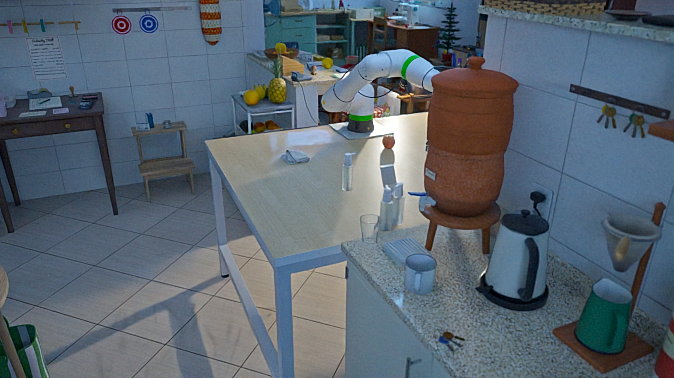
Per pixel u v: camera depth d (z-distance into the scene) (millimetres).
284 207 2008
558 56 1356
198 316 2699
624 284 1287
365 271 1503
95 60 3769
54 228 3537
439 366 1241
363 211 1984
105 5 3662
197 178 4345
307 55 3912
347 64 6742
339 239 1788
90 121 3419
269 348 2167
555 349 1208
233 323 2651
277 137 2770
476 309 1341
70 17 3601
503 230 1319
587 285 1372
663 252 1178
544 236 1287
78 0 3582
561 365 1161
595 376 1131
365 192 2143
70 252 3258
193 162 4378
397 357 1447
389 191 1789
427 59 7740
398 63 2379
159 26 3838
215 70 4161
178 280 2993
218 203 2820
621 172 1243
